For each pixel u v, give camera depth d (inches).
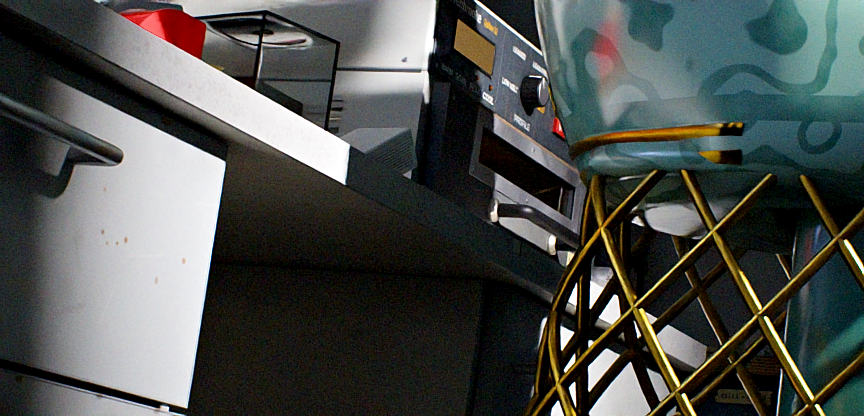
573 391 72.38
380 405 66.98
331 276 68.71
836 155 48.59
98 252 45.46
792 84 49.10
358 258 65.72
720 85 49.97
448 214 59.93
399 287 67.64
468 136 72.49
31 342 43.38
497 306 66.54
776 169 49.44
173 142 48.04
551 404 50.86
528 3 130.99
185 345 48.93
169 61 46.01
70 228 44.46
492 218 74.41
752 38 49.62
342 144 53.72
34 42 43.05
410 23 71.38
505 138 75.37
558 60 54.02
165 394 48.23
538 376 53.28
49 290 43.87
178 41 53.02
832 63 48.81
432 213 58.93
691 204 51.89
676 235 56.55
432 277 67.26
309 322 68.66
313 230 61.59
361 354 67.65
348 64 71.99
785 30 49.31
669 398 48.97
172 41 52.79
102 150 43.00
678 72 50.75
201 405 69.57
